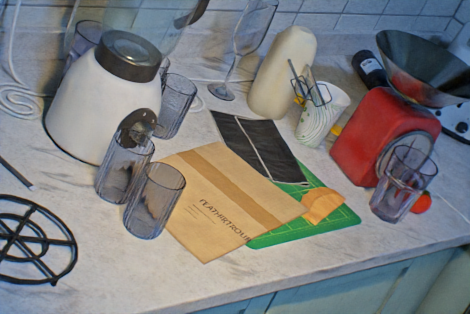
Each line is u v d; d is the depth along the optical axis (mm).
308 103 2013
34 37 1857
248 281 1586
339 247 1771
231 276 1579
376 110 1954
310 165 1975
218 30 2176
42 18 1871
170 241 1592
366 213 1906
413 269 2016
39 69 1870
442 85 1999
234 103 2064
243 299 1591
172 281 1512
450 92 1980
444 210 2039
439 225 1979
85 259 1475
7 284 1368
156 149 1801
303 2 2320
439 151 2262
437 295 2133
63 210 1550
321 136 2027
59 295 1390
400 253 1851
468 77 1991
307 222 1791
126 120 1633
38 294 1376
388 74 1924
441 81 2005
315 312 1878
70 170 1644
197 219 1662
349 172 1982
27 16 1846
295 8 2314
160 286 1491
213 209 1699
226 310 1647
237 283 1570
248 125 2005
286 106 2058
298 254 1703
